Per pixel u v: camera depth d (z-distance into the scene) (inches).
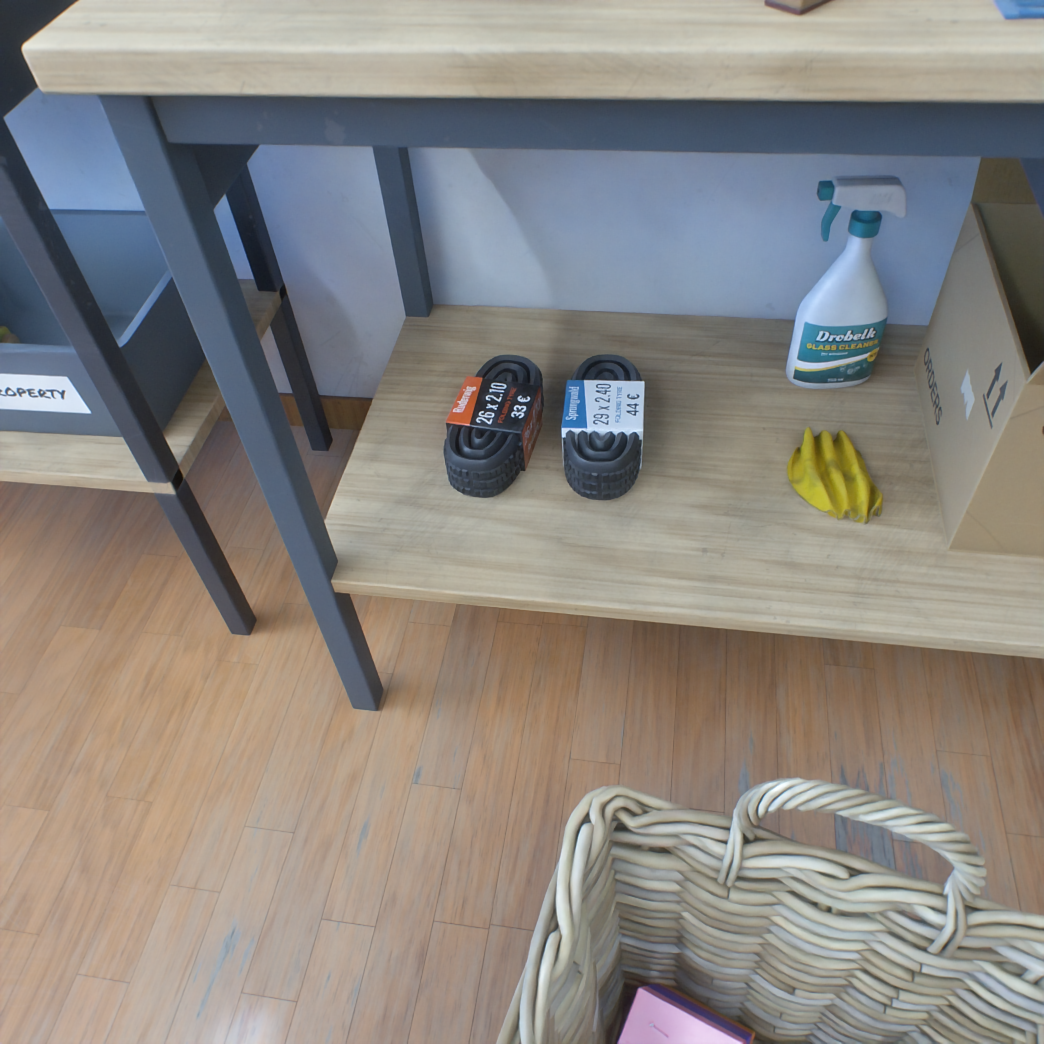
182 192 24.94
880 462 41.24
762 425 43.30
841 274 40.24
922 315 48.16
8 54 29.82
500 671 48.05
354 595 51.99
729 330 48.22
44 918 40.95
